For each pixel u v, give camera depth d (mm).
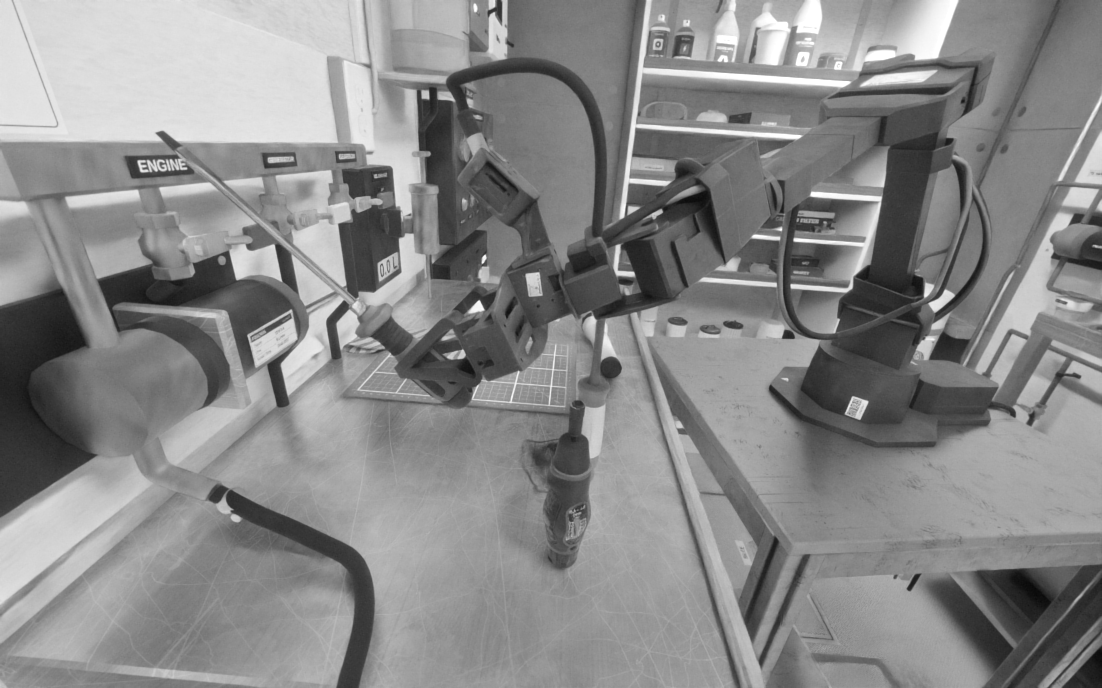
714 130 1412
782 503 453
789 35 1542
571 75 239
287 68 511
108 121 321
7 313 264
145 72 346
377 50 728
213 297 362
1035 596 1171
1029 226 1499
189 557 343
